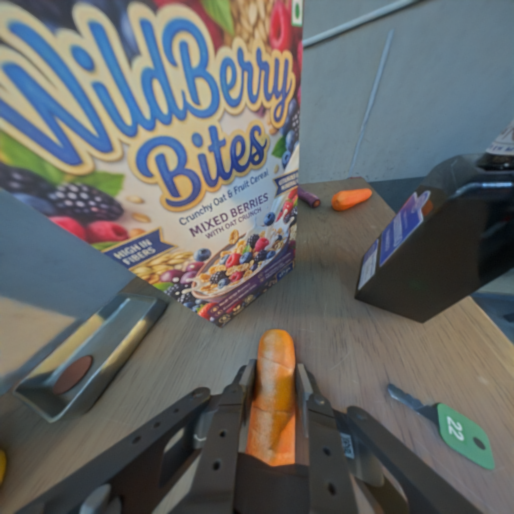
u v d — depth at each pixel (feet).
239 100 0.198
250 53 0.180
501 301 2.531
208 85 0.171
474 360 0.341
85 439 0.361
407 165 2.526
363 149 2.505
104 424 0.376
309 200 1.079
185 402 0.213
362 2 1.572
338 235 0.785
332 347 0.411
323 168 2.875
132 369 0.464
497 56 1.617
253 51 0.181
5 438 0.391
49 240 0.555
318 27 1.745
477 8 1.458
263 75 0.201
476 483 0.237
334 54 1.860
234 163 0.239
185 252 0.266
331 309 0.492
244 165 0.251
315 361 0.394
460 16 1.506
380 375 0.351
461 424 0.276
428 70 1.785
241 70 0.183
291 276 0.631
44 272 0.550
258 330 0.484
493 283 1.965
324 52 1.866
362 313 0.465
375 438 0.169
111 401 0.410
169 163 0.186
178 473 0.176
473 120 1.990
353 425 0.191
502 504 0.222
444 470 0.250
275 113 0.239
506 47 1.568
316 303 0.518
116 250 0.198
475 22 1.511
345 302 0.502
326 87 2.082
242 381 0.275
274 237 0.426
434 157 2.365
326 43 1.814
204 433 0.207
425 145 2.286
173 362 0.457
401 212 0.381
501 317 2.364
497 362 0.332
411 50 1.713
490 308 2.483
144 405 0.390
